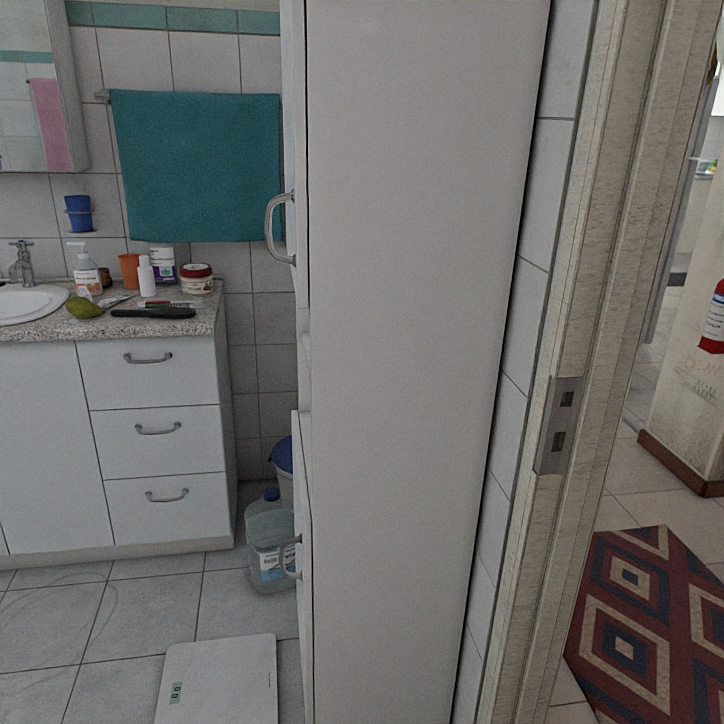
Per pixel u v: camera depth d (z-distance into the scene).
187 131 1.661
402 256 0.847
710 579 1.873
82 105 1.672
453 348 0.926
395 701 1.274
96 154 1.732
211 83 1.704
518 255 0.889
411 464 1.009
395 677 1.240
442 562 1.120
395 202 0.812
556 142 0.756
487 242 0.860
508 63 0.760
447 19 0.726
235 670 1.506
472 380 0.957
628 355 0.800
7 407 1.558
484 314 0.909
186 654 1.546
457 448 1.011
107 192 1.781
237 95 1.651
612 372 0.793
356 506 1.028
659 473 2.436
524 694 1.067
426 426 0.980
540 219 0.810
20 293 1.713
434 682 1.269
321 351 0.889
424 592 1.147
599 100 0.662
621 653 1.605
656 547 2.006
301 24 0.703
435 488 1.040
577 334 0.772
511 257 0.876
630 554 1.970
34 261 1.830
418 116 0.769
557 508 0.900
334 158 0.774
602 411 0.819
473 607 1.163
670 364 2.442
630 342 0.792
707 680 1.535
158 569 1.857
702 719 1.435
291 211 0.932
